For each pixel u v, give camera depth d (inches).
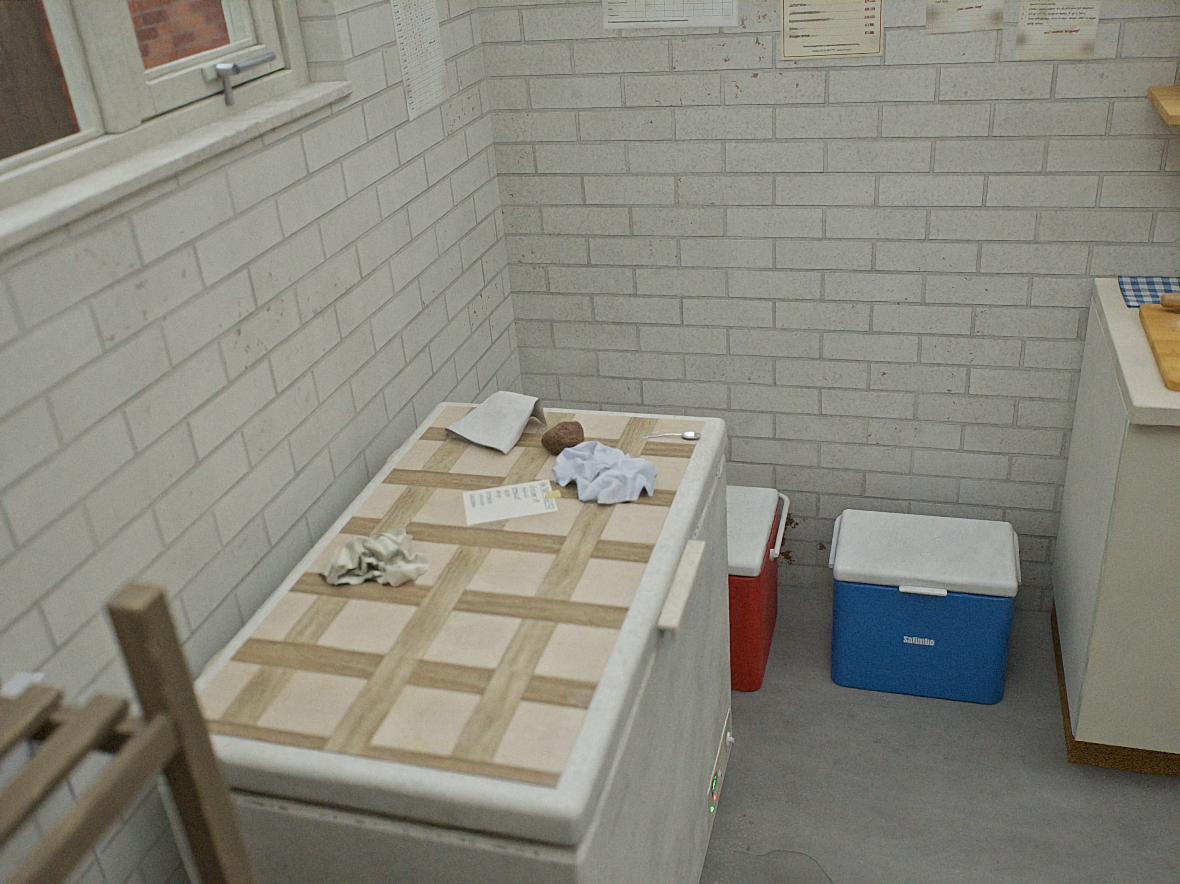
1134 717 85.77
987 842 86.22
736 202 99.34
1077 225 92.25
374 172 81.22
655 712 63.51
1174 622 81.00
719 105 95.70
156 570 60.31
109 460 56.21
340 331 77.91
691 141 97.86
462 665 57.86
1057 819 87.66
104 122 59.33
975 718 98.18
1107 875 82.72
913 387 103.01
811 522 112.96
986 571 94.84
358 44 77.78
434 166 91.03
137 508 58.49
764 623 102.61
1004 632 95.64
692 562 66.38
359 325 80.51
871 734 97.43
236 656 60.00
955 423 103.55
